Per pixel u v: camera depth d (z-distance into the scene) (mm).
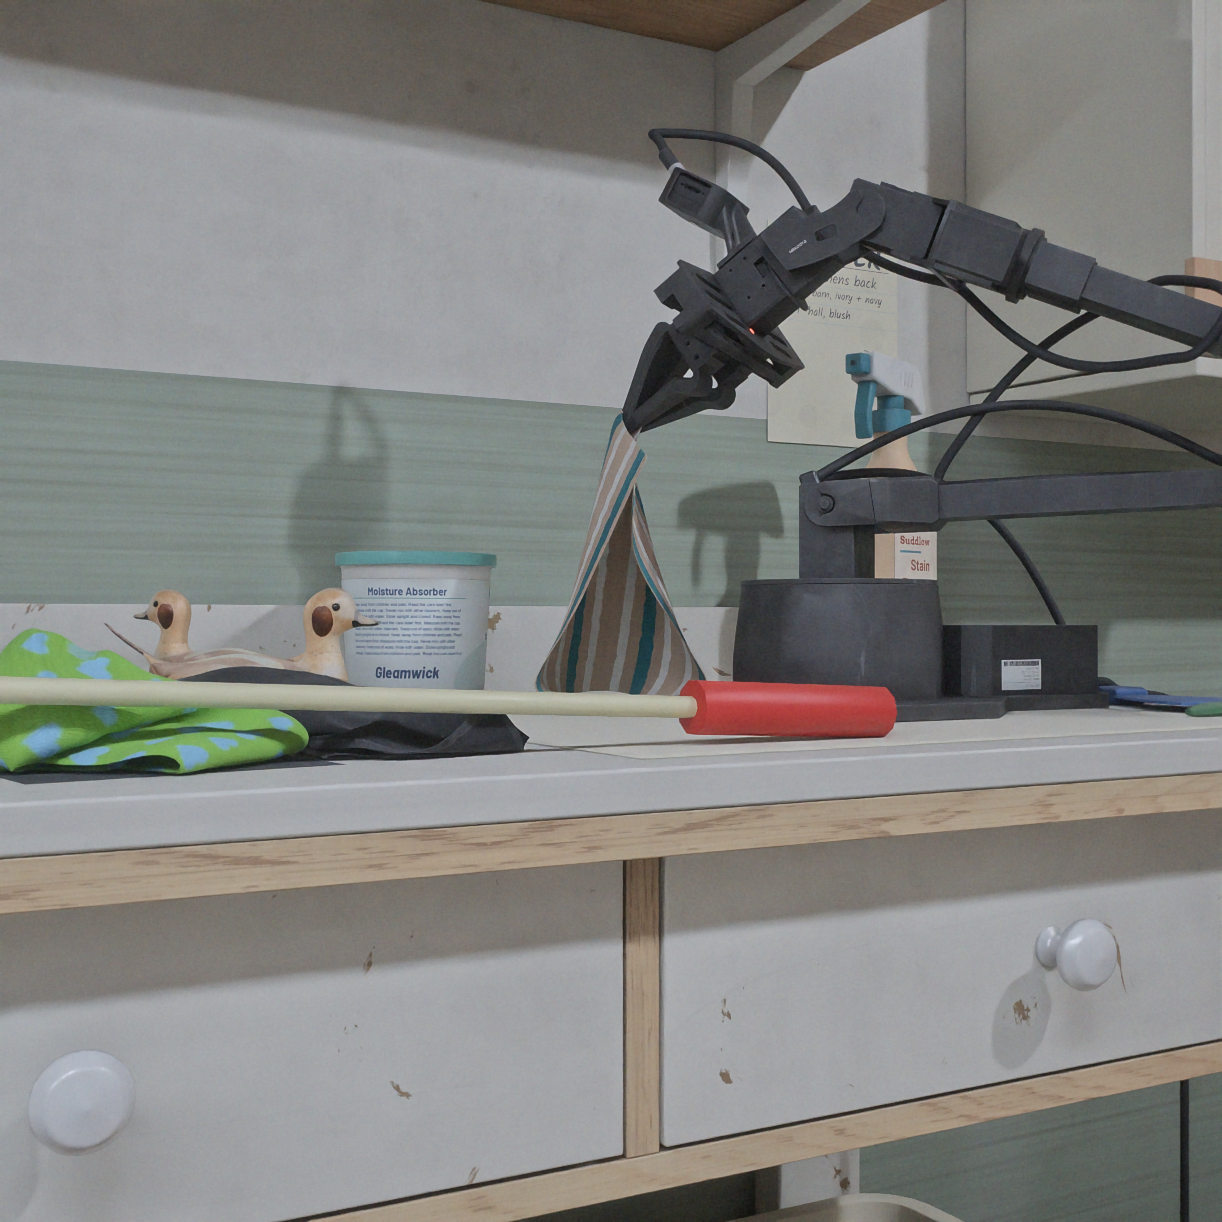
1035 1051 759
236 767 613
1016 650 1002
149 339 1141
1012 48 1472
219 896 563
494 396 1278
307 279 1200
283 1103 574
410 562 1068
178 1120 555
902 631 933
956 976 735
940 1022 730
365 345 1223
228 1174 564
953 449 1015
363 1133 589
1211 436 1704
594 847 605
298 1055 577
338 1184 584
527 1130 623
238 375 1173
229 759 599
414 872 568
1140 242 1338
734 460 1394
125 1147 546
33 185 1101
